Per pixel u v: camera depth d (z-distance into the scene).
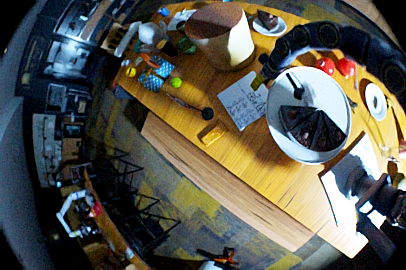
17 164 0.907
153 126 1.137
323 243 0.782
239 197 0.817
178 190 1.580
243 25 0.300
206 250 1.422
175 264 1.691
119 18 2.231
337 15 0.520
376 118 0.217
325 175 0.364
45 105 1.961
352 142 0.310
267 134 0.484
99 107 2.733
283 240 0.662
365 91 0.249
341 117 0.269
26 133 1.525
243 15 0.276
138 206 1.980
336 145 0.235
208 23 0.323
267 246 1.091
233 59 0.441
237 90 0.517
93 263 1.882
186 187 1.527
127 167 2.063
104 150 2.521
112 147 2.316
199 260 1.474
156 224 1.767
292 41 0.155
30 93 1.275
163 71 0.649
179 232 1.603
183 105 0.378
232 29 0.295
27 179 1.531
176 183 1.590
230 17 0.290
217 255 1.353
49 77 1.686
